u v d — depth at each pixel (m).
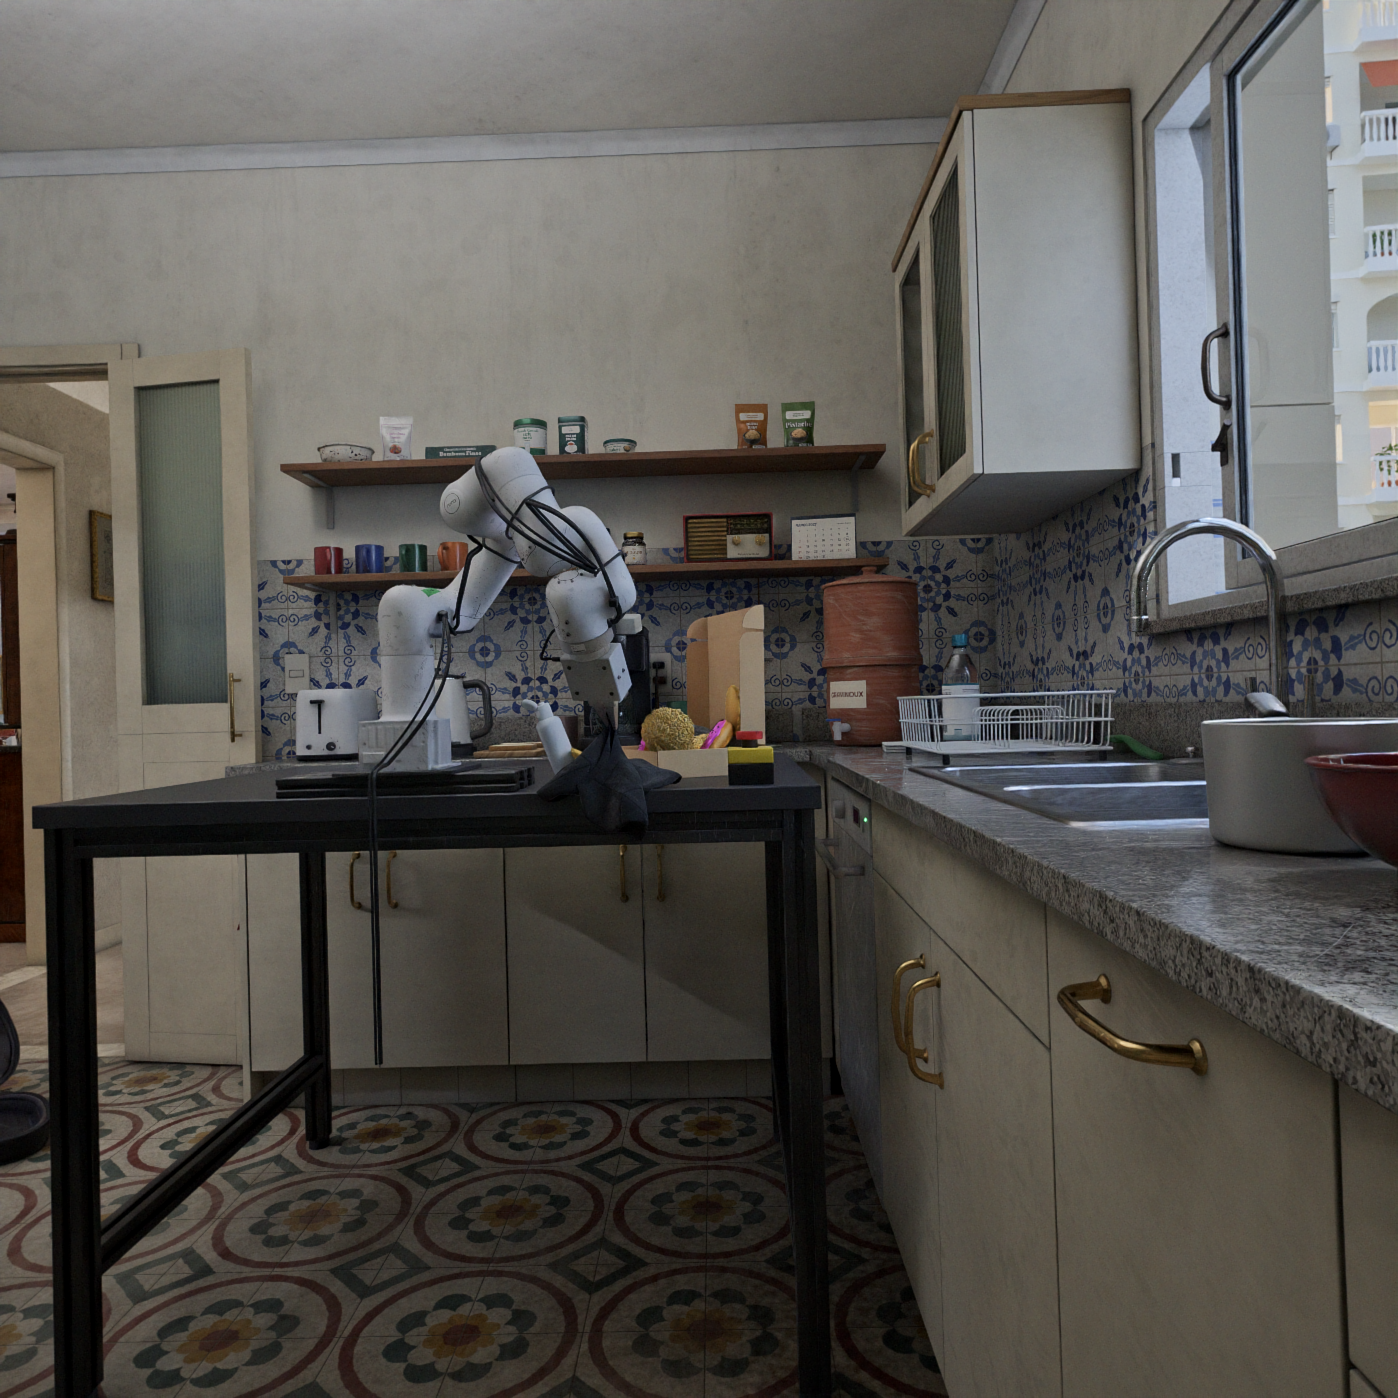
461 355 3.099
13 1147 2.368
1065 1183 0.831
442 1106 2.627
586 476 3.059
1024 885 0.784
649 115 2.977
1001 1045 1.009
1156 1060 0.592
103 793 4.600
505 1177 2.219
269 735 3.101
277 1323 1.714
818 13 2.559
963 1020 1.165
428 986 2.575
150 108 2.880
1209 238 1.956
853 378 3.077
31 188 3.128
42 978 4.072
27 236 3.127
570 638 1.403
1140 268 1.981
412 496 3.099
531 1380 1.549
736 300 3.085
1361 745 0.719
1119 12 2.049
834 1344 1.614
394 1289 1.803
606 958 2.567
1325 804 0.643
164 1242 1.991
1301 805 0.731
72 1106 1.510
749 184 3.087
